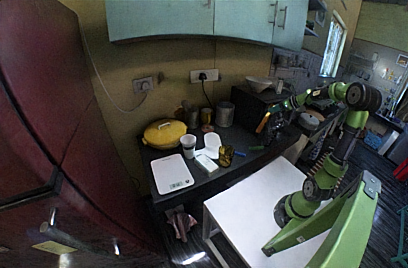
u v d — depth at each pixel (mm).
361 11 1484
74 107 319
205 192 693
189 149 706
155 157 758
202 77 883
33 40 127
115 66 612
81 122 357
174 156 746
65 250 244
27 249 160
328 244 71
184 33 436
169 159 726
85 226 240
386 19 1117
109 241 326
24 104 120
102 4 394
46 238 186
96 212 279
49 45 182
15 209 117
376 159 1752
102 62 561
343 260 51
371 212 73
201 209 957
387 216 863
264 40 612
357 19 1645
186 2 364
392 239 633
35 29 126
